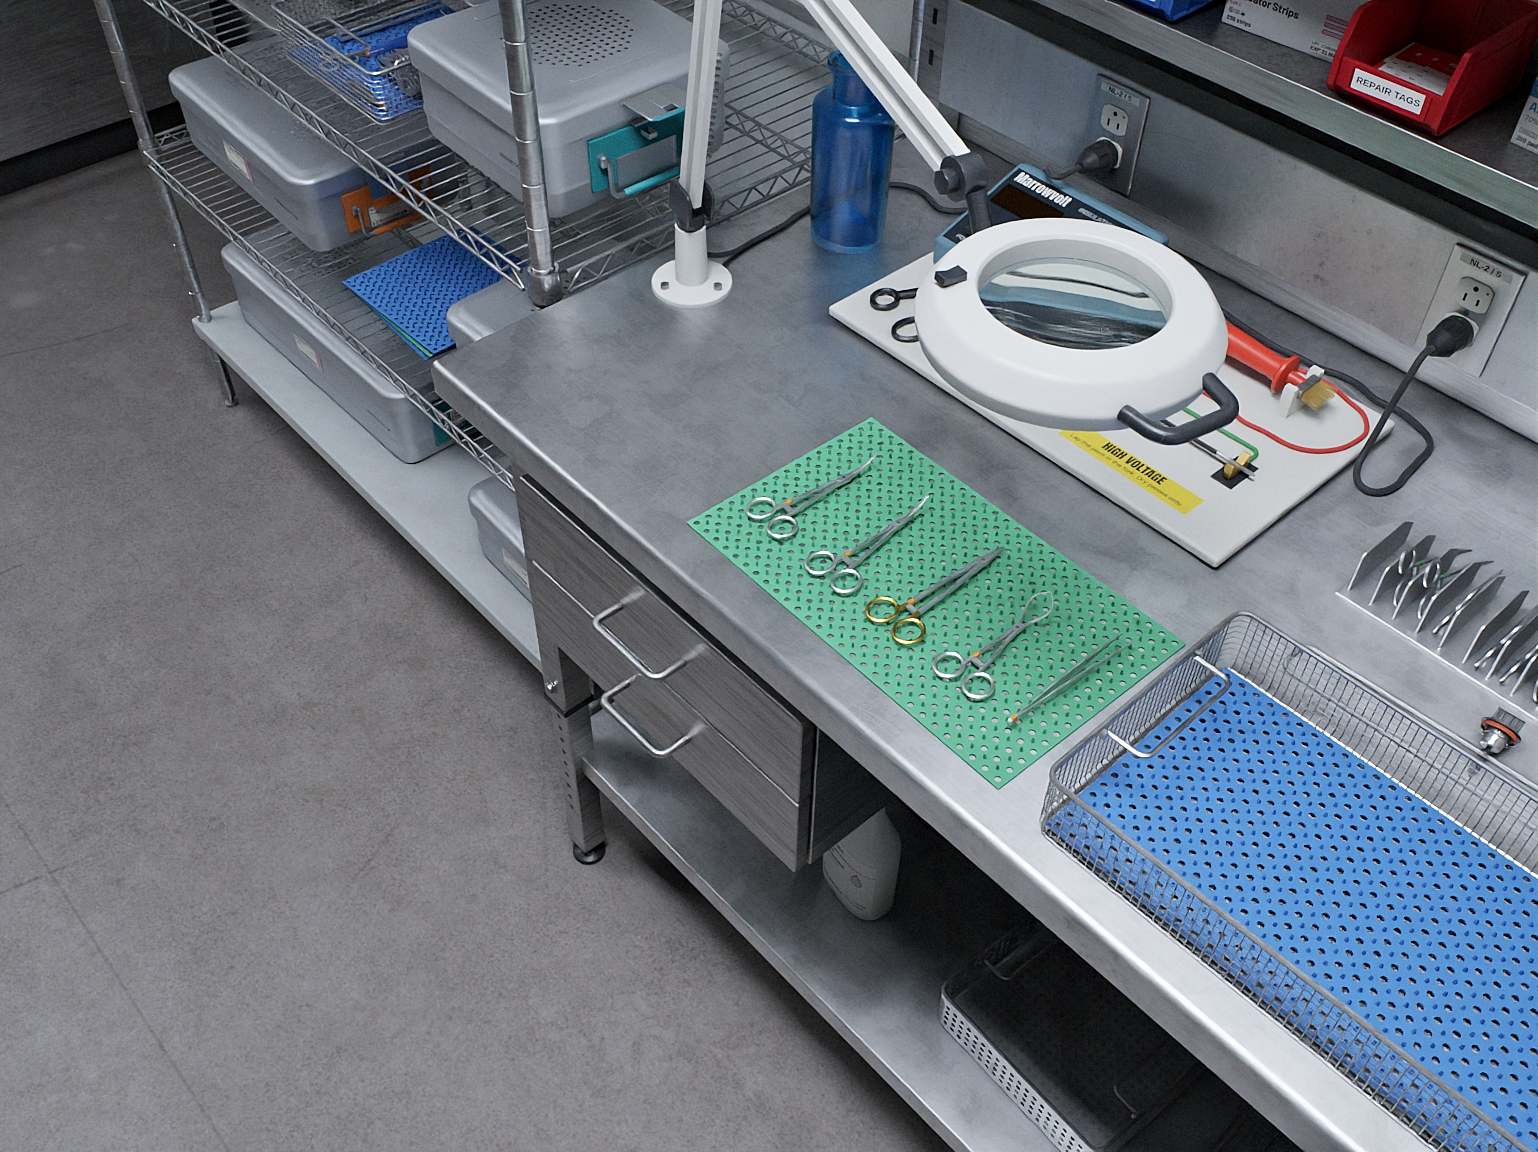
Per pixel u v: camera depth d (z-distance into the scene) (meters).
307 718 2.307
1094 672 1.213
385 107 1.759
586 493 1.360
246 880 2.101
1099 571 1.297
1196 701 1.195
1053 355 0.943
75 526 2.598
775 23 1.994
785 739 1.339
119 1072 1.900
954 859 1.849
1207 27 1.343
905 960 1.750
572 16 1.691
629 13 1.698
